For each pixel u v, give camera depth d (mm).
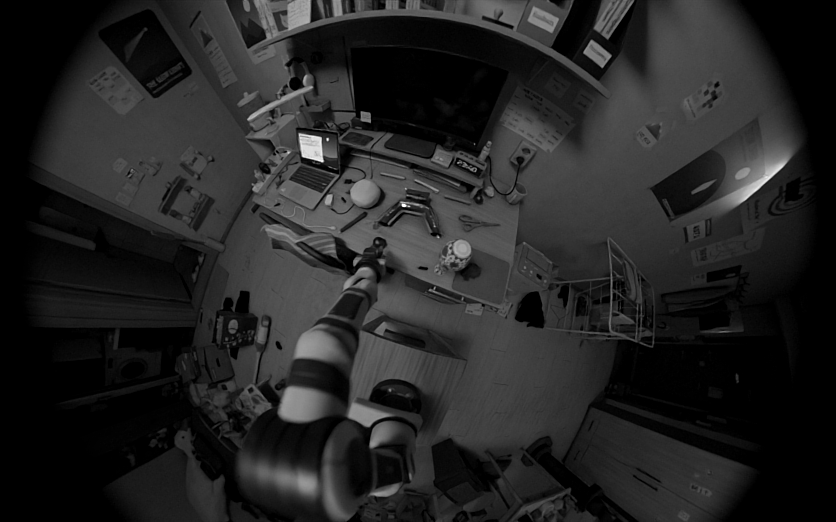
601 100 199
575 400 1006
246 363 836
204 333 770
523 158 580
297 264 1230
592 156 388
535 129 451
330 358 100
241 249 1170
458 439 883
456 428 929
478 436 897
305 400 62
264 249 1217
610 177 394
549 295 1394
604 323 1109
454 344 1188
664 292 534
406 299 1261
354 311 191
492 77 287
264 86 438
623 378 1073
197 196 631
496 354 1183
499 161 689
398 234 629
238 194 1181
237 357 826
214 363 588
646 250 481
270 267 1179
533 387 1084
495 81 295
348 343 129
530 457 643
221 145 701
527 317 1233
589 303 921
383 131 671
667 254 355
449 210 684
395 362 467
